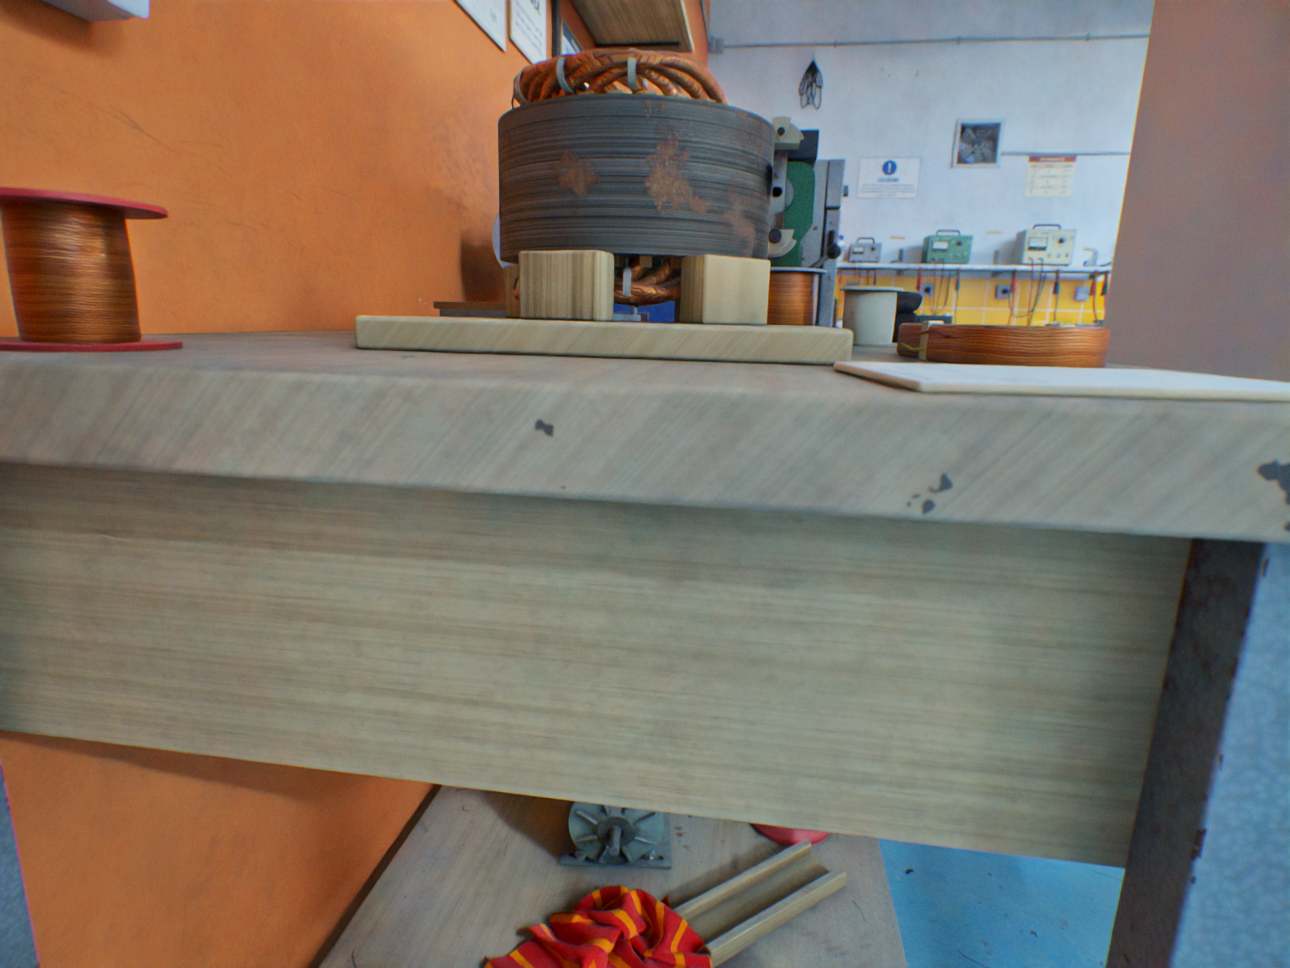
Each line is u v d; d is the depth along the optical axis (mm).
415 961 798
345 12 769
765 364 364
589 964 764
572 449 245
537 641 330
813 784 325
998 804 313
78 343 329
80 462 276
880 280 5123
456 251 1084
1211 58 1001
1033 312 5019
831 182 1952
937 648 303
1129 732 298
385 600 337
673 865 948
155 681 367
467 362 319
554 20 1471
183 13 559
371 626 341
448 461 253
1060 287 4960
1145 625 288
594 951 769
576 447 245
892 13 4768
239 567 345
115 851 544
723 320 414
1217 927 268
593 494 248
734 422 235
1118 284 1234
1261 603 242
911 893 1181
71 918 510
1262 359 853
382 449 256
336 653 347
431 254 1003
